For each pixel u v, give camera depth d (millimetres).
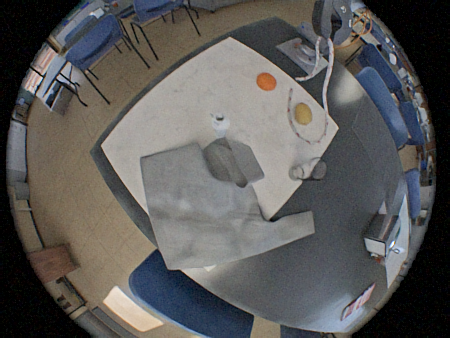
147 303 245
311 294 320
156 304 263
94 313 825
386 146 376
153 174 354
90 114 1178
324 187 362
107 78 1227
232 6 1373
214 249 337
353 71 1253
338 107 390
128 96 1187
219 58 404
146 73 1214
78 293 844
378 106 447
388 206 347
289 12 1389
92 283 951
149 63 1229
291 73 401
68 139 1153
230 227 346
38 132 1194
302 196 360
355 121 384
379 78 338
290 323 300
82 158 1126
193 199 343
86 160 1123
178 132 377
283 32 429
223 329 285
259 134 376
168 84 394
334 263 333
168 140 375
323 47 289
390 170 364
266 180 364
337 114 387
